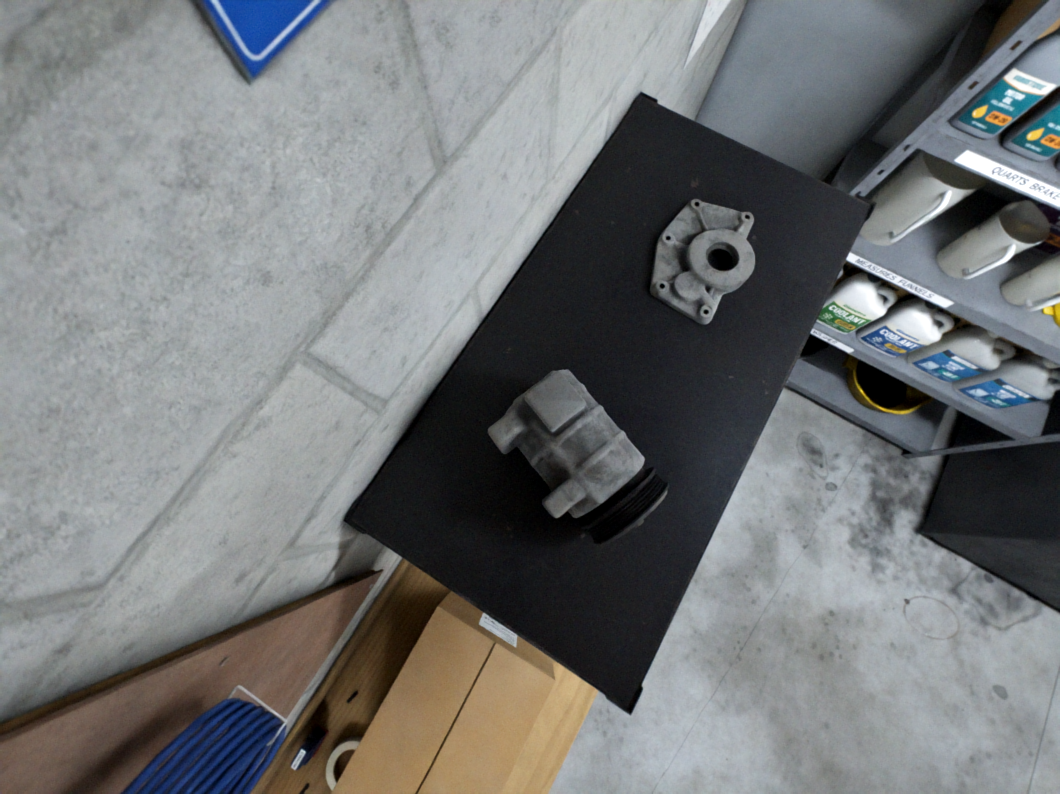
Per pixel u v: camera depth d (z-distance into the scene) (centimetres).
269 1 18.7
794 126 152.6
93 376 20.7
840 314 160.5
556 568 57.9
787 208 72.5
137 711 35.3
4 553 21.5
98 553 26.4
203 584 38.1
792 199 72.9
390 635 112.9
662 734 182.5
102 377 21.1
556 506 48.9
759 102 152.1
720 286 66.0
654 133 76.0
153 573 31.7
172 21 16.5
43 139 15.2
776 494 207.8
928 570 200.2
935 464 212.5
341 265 31.9
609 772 178.9
